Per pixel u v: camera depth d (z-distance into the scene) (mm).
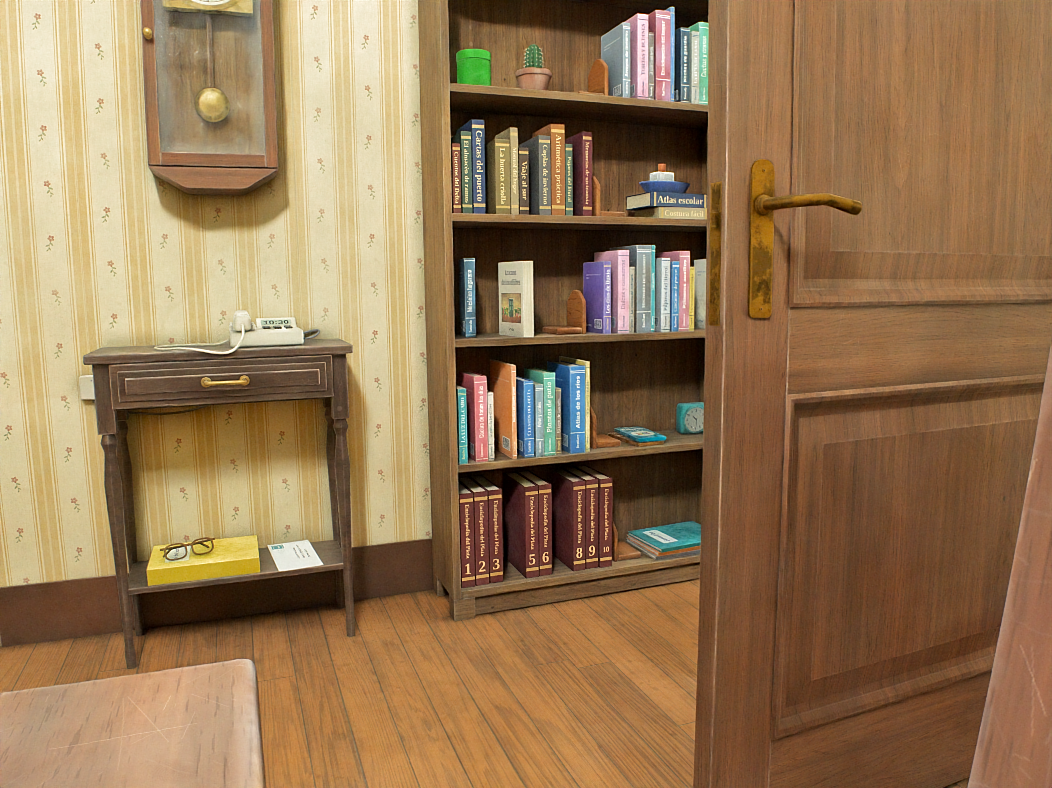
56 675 1798
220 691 264
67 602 1983
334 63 2053
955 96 1154
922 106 1131
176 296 1991
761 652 1134
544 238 2298
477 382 2066
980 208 1202
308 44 2024
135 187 1925
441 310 2038
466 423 2065
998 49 1179
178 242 1977
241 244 2031
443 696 1717
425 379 2250
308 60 2030
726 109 1000
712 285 1054
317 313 2121
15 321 1868
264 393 1842
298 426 2141
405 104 2132
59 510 1955
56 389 1919
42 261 1873
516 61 2202
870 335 1140
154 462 2022
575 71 2267
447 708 1667
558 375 2231
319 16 2025
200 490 2071
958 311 1206
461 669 1841
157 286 1972
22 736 234
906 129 1124
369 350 2183
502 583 2161
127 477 1956
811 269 1093
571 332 2178
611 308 2220
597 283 2191
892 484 1199
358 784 1405
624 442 2334
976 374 1240
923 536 1241
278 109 2020
